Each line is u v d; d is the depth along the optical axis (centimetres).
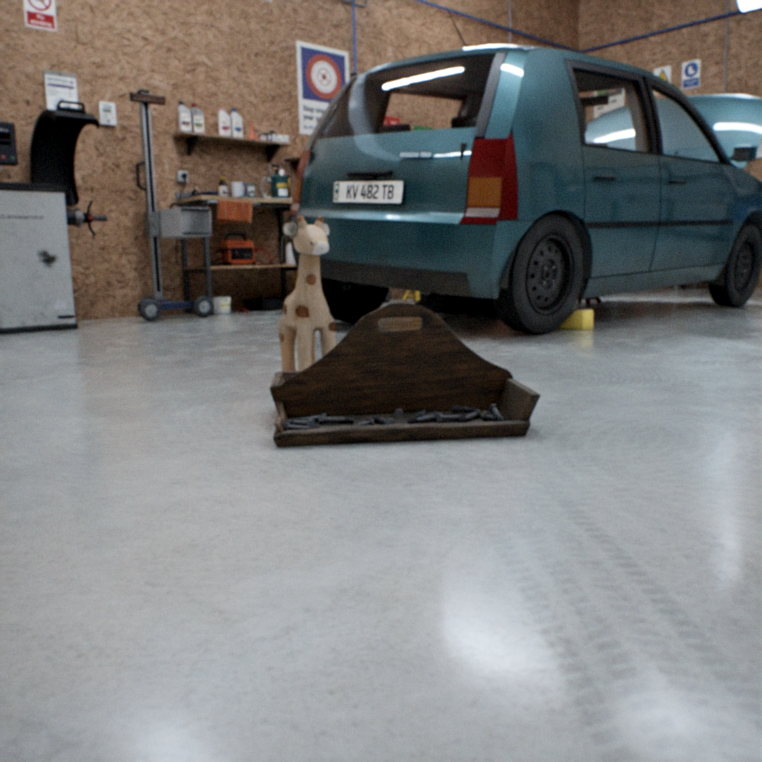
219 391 212.6
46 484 122.9
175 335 398.5
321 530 98.6
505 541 93.1
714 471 121.0
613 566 84.6
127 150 548.9
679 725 55.2
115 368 268.7
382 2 701.3
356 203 367.7
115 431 162.6
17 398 209.0
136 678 63.6
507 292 332.5
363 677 63.0
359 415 164.1
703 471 121.2
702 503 105.4
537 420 163.5
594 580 81.0
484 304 519.5
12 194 430.9
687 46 825.4
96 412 185.2
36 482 124.2
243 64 607.3
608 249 374.0
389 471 126.0
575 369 238.5
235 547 93.3
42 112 470.5
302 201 406.8
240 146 613.6
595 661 64.6
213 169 598.9
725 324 385.5
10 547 94.8
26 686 62.6
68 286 458.6
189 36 572.5
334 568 86.1
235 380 232.7
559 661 64.7
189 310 593.1
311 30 649.5
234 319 512.3
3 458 141.0
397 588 80.3
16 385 233.5
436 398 165.6
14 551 93.4
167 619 74.3
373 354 162.8
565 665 64.1
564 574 82.8
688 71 828.1
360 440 146.0
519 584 80.5
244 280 629.8
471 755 52.6
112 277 551.3
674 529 95.6
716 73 805.8
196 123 571.9
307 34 647.1
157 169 566.4
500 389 166.5
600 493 111.2
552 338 335.6
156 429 163.7
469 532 96.5
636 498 108.5
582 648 66.8
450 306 516.6
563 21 899.3
